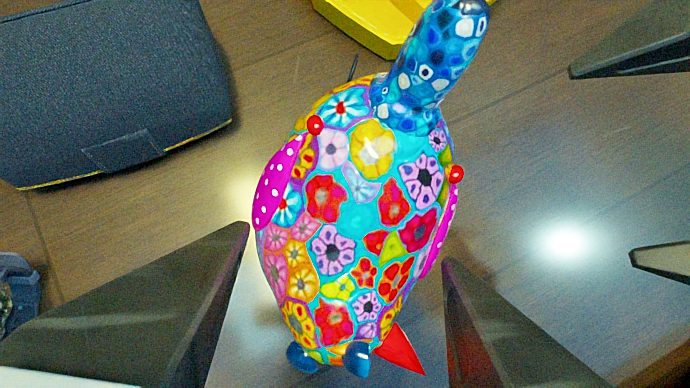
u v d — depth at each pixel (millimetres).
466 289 98
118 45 236
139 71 243
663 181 322
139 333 64
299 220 99
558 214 309
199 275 83
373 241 96
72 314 66
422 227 101
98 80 237
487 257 297
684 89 344
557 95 335
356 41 336
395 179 93
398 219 96
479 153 318
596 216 311
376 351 109
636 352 287
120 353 60
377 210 94
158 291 75
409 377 273
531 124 327
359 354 93
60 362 57
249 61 326
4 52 223
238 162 304
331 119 97
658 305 296
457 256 296
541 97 334
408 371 274
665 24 97
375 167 92
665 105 339
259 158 306
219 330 91
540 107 331
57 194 290
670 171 324
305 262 99
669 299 298
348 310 96
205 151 304
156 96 252
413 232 100
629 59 102
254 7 339
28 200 287
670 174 323
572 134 327
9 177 257
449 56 77
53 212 286
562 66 343
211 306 78
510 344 81
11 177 257
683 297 299
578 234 306
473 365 84
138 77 243
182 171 300
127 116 251
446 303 107
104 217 288
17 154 246
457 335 96
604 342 287
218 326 89
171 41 246
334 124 96
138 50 240
